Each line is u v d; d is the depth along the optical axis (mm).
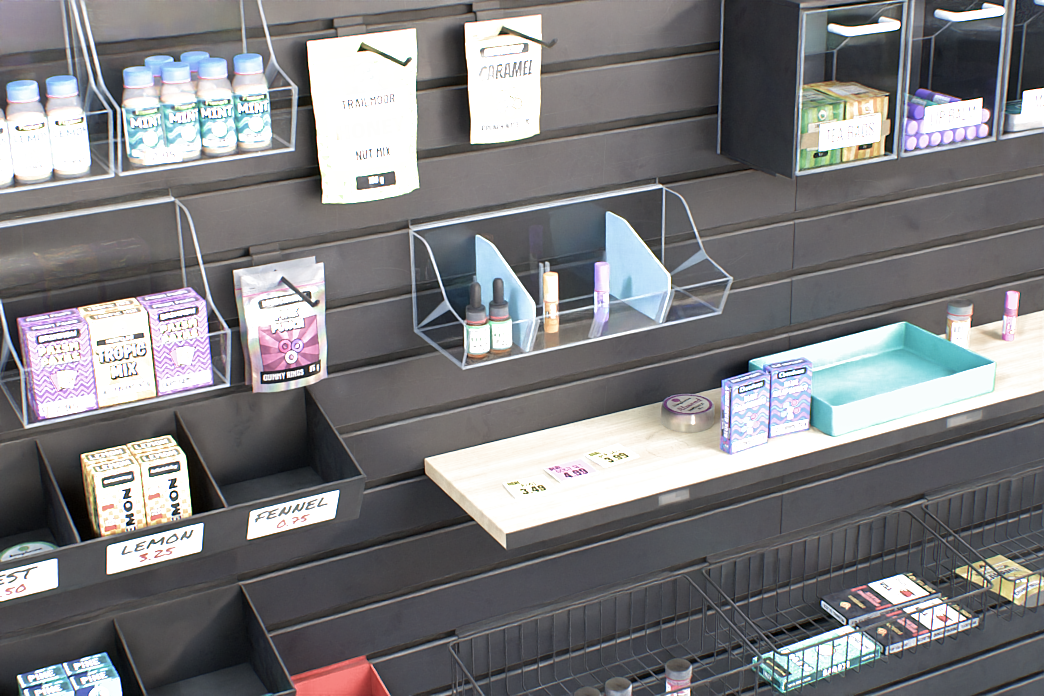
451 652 2006
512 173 1853
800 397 1949
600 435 1968
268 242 1741
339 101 1686
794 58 1803
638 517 2104
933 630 2173
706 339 2061
